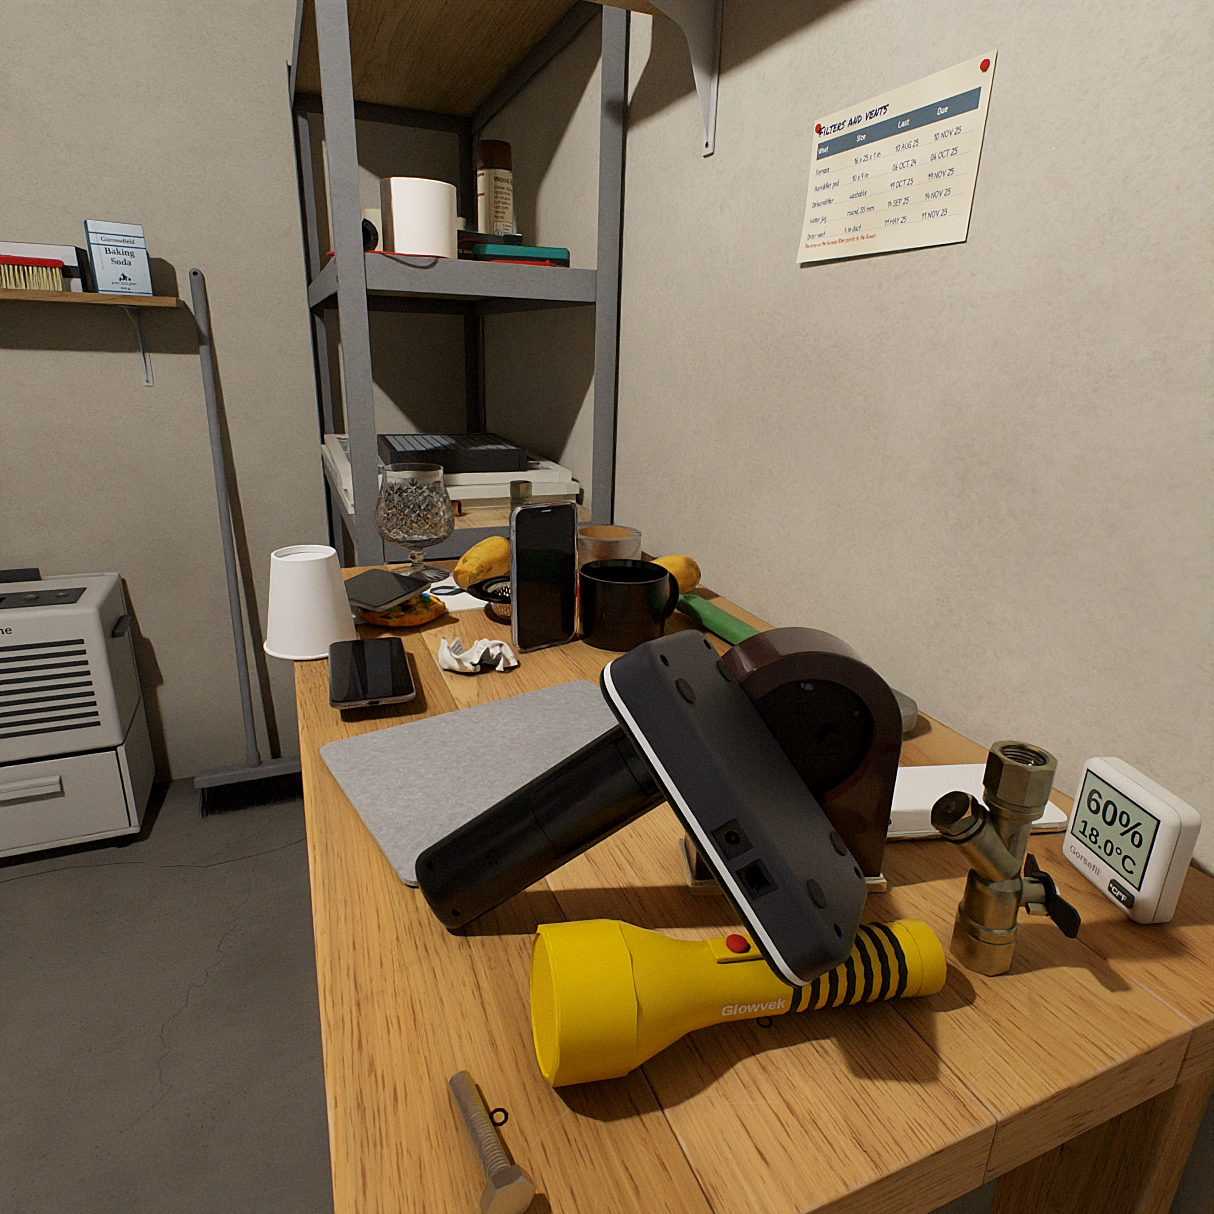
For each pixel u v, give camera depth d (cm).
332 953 38.3
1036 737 57.6
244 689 191.1
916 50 61.9
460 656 71.0
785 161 78.2
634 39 105.5
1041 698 56.9
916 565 67.0
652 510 114.3
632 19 105.5
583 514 130.4
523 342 164.5
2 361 167.1
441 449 132.2
